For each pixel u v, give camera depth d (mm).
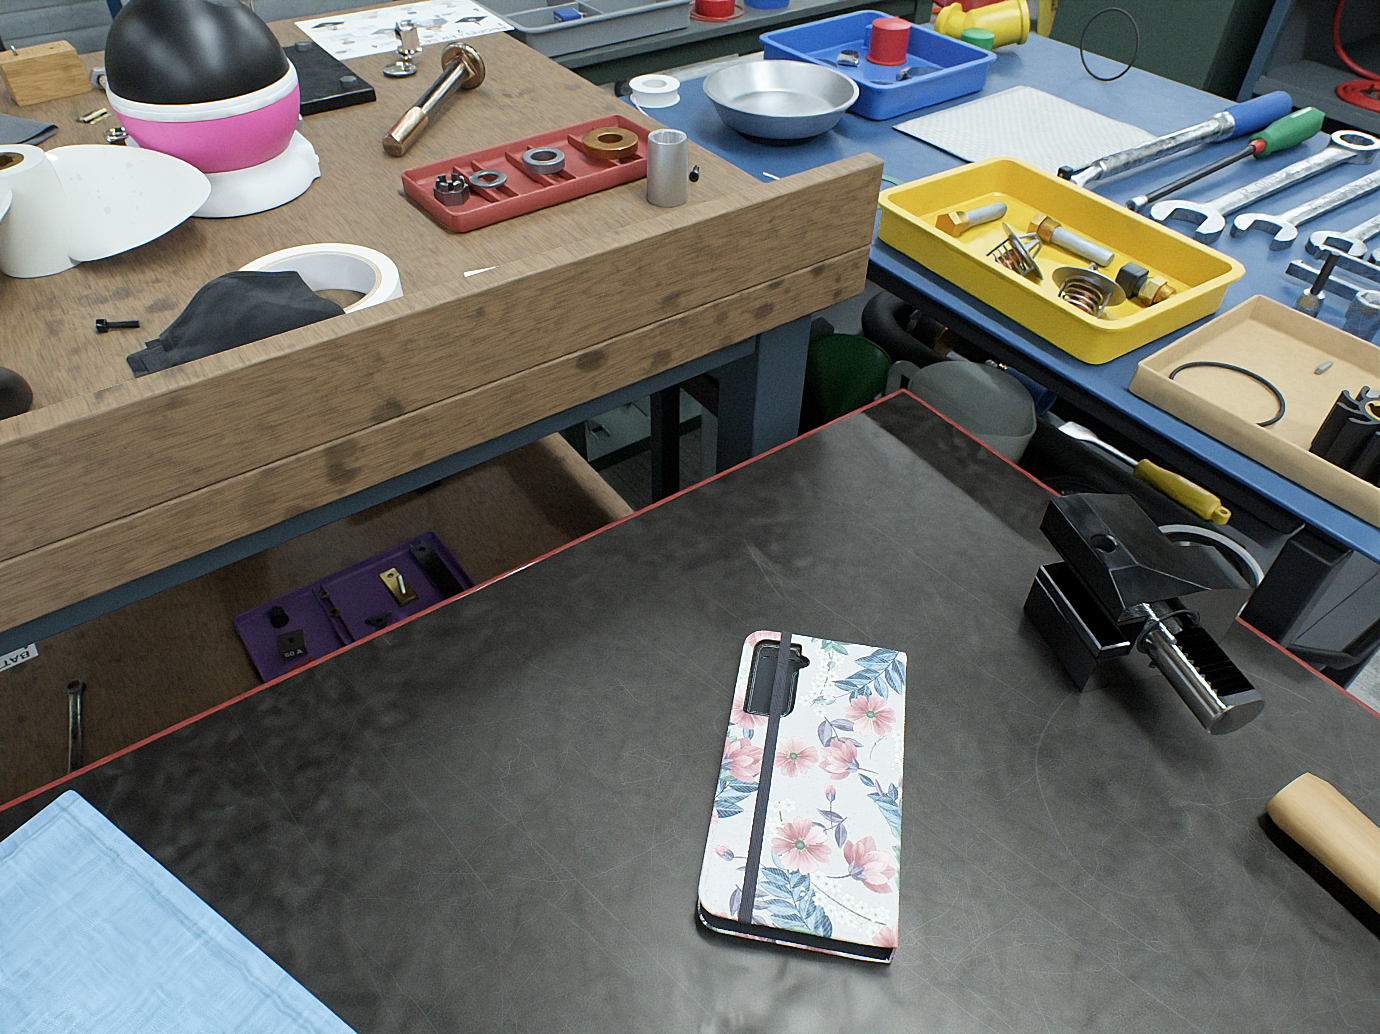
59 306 600
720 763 484
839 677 502
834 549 595
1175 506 947
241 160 670
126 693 946
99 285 619
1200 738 499
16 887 432
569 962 412
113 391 437
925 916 429
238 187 682
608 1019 396
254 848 448
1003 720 505
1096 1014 400
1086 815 466
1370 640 919
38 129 780
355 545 1098
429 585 1049
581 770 480
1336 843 434
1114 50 2418
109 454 441
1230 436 590
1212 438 600
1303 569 596
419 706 507
